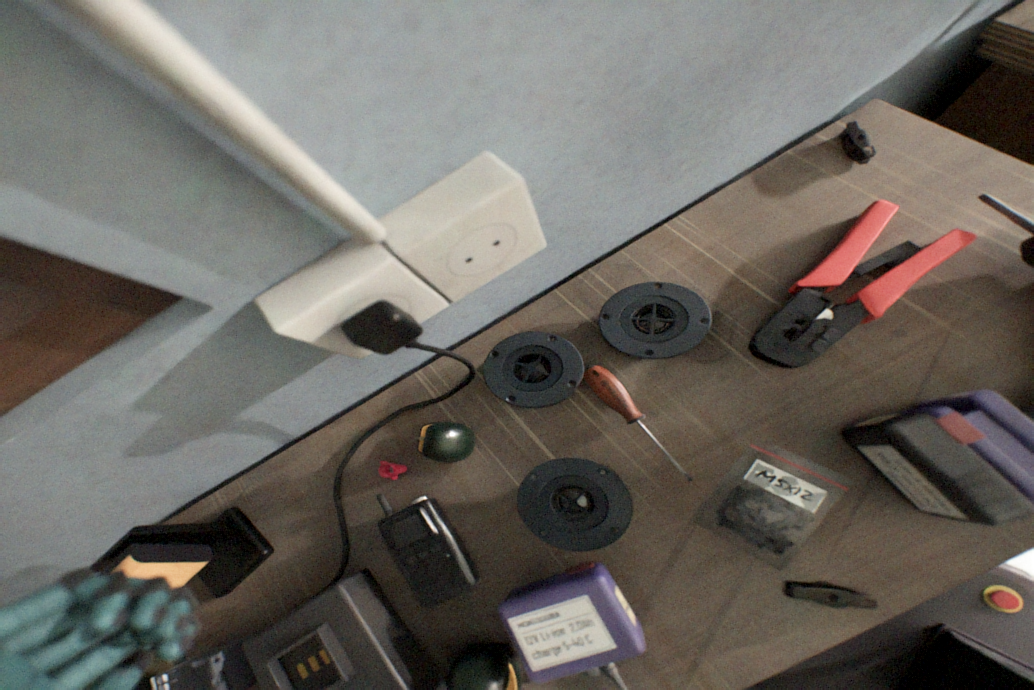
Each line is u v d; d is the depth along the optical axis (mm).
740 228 414
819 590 304
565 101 243
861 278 372
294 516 450
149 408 307
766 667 313
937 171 381
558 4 191
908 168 389
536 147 265
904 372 344
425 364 488
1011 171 366
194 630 230
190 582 460
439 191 244
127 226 185
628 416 372
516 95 223
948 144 386
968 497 260
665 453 360
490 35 188
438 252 254
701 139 350
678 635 333
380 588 397
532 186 297
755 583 329
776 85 334
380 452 445
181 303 261
